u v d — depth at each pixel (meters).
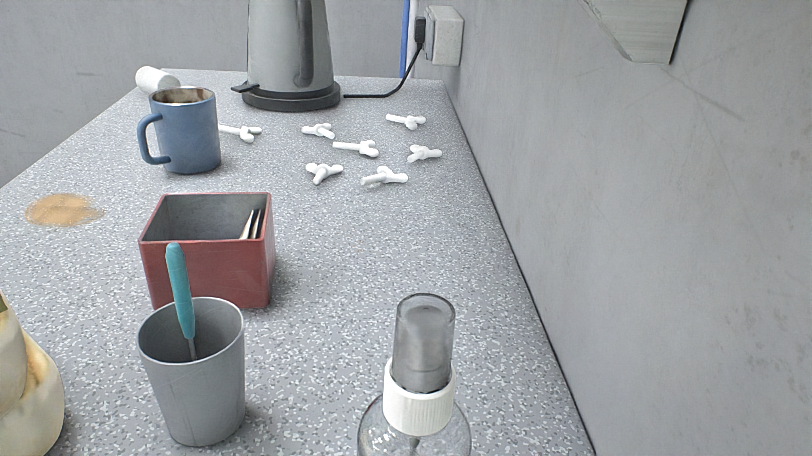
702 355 0.261
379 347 0.449
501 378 0.426
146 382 0.403
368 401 0.399
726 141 0.247
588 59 0.405
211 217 0.527
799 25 0.207
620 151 0.351
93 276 0.511
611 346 0.357
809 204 0.200
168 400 0.332
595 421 0.379
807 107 0.202
